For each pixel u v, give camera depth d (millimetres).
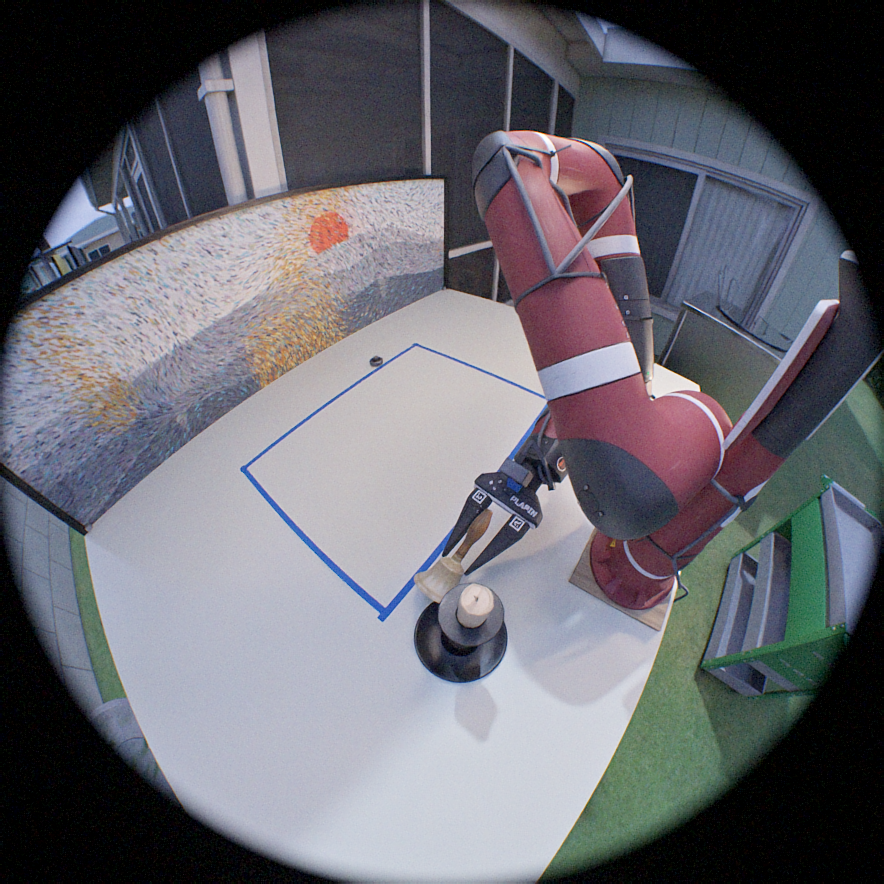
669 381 998
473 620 254
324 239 852
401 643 467
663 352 1706
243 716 347
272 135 573
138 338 535
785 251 1362
